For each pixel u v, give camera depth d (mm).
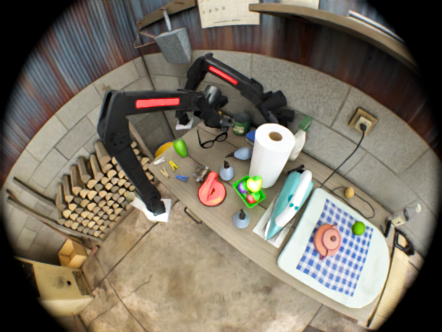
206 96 416
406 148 221
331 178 544
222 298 873
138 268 1026
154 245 1160
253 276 961
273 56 408
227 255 1086
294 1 147
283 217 370
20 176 406
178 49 586
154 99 275
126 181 1165
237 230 475
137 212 1361
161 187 1516
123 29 614
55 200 779
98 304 732
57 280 501
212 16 386
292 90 466
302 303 746
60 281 526
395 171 295
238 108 742
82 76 611
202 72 484
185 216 1314
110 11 425
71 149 804
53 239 794
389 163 309
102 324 592
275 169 440
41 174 599
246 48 445
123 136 247
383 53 136
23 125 346
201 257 1090
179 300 868
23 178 437
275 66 436
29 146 441
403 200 294
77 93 650
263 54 425
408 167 235
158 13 457
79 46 447
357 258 310
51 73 387
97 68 671
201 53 593
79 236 1133
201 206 537
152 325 700
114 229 1251
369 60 187
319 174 563
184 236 1205
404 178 265
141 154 1228
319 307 680
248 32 383
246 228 476
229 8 325
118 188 1105
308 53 317
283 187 505
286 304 772
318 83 372
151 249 1138
